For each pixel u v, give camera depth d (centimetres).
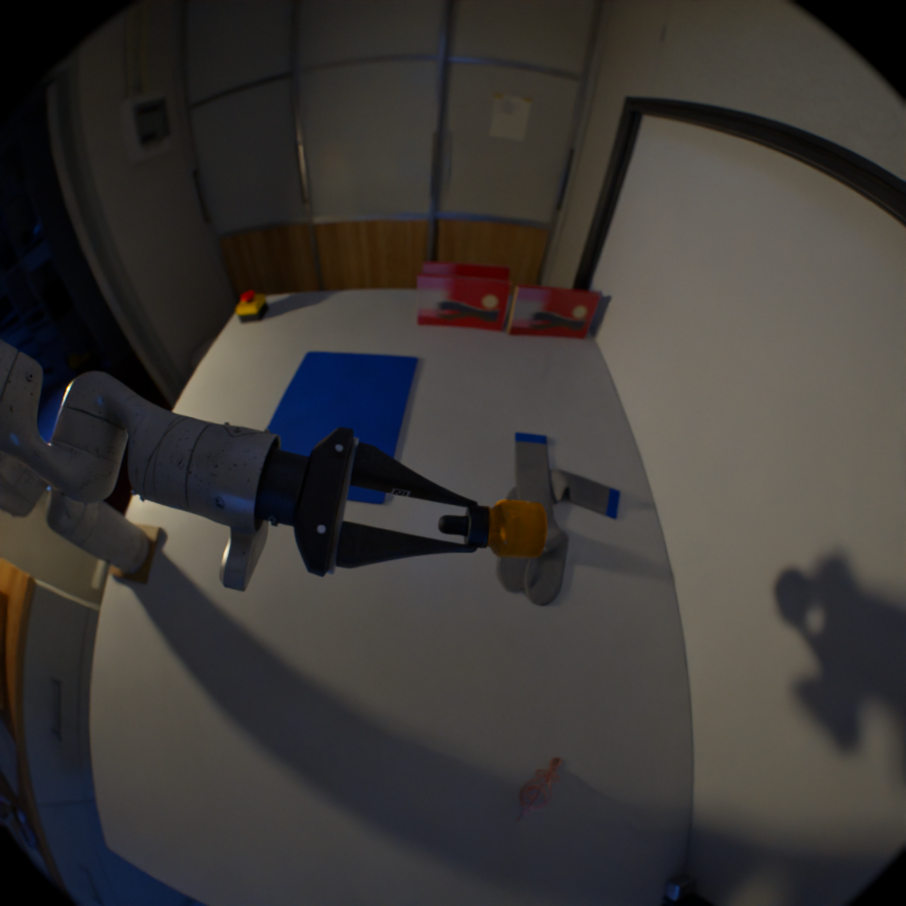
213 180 100.3
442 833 30.3
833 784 10.8
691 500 49.7
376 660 43.5
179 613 42.3
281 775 32.3
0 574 29.2
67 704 32.9
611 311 76.3
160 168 70.8
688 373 49.9
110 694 31.2
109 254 66.6
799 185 18.0
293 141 94.8
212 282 141.9
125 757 25.8
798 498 28.4
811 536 26.0
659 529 57.8
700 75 26.4
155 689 34.6
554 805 33.2
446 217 137.5
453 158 111.7
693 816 29.1
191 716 34.0
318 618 45.7
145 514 50.1
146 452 17.0
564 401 72.5
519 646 46.1
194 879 15.7
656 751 37.1
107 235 61.3
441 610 48.2
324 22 42.8
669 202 45.7
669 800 32.0
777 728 23.1
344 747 36.3
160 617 41.1
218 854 21.2
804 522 27.3
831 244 17.5
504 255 155.8
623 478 63.1
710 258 39.6
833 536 22.8
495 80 77.9
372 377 71.4
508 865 27.4
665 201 46.7
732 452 40.5
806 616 24.6
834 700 16.8
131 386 172.6
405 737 38.1
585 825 31.0
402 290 92.4
